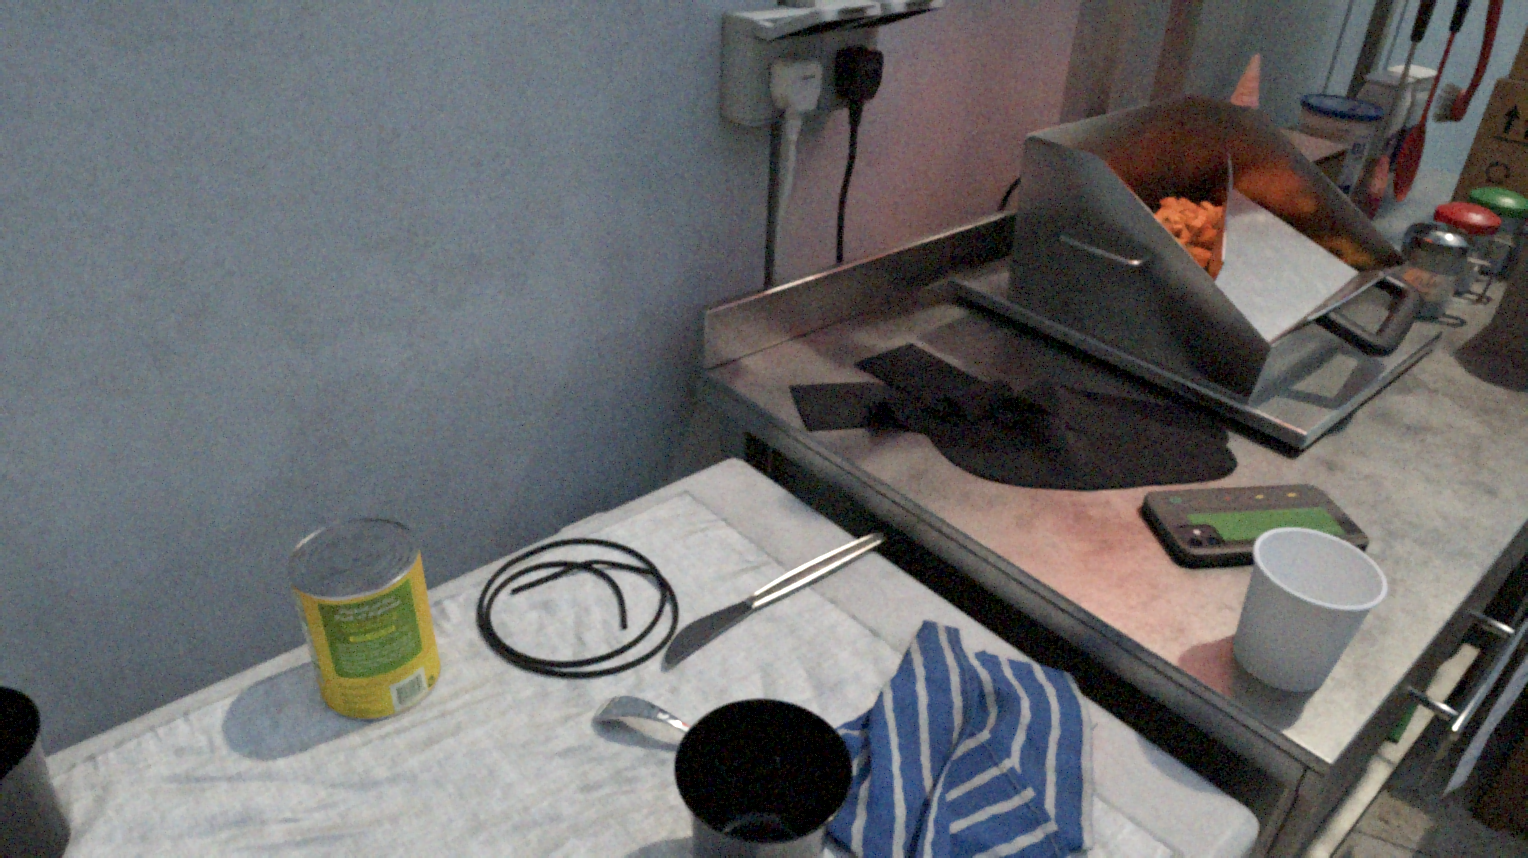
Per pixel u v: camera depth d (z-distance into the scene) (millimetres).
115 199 616
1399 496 814
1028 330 1044
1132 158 1116
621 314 930
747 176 959
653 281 938
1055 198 970
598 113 822
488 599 719
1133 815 591
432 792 583
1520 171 1328
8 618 679
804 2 877
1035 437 845
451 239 783
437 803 577
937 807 575
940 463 828
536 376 896
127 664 753
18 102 561
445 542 908
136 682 764
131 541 715
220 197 658
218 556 766
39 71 561
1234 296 947
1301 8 1580
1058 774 609
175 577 750
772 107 884
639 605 727
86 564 700
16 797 488
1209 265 955
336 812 568
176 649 775
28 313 610
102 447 674
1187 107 1156
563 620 710
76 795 567
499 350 858
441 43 711
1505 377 1004
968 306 1087
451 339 822
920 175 1128
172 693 788
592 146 831
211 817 561
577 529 799
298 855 544
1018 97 1186
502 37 739
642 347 964
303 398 758
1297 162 1092
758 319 959
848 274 1018
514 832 564
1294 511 770
